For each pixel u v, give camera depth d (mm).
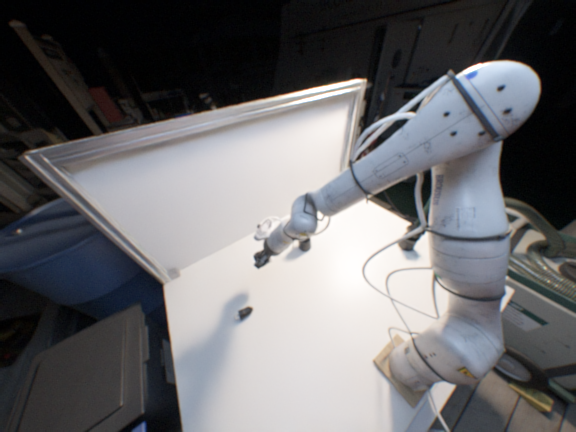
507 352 920
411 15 2967
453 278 276
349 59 4141
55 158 445
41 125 4199
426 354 373
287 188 998
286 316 683
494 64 171
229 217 882
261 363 583
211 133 639
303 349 601
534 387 883
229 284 804
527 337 889
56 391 610
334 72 4338
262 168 837
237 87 4618
